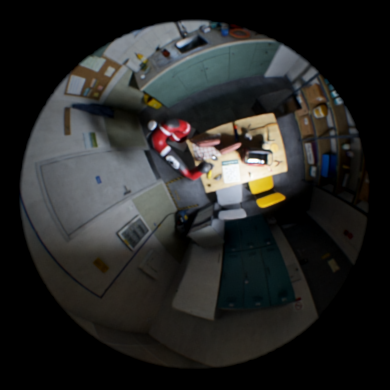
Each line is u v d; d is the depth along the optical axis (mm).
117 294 498
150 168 1826
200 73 611
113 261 703
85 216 580
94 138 709
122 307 423
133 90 795
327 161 455
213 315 465
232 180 1002
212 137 867
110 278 554
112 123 966
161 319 617
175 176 1998
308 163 914
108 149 944
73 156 460
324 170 552
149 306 718
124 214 1095
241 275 821
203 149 951
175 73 546
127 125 1293
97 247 600
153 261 1132
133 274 849
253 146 782
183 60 348
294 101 462
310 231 917
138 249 1093
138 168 1518
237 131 766
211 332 371
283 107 608
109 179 966
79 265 321
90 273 384
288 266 733
